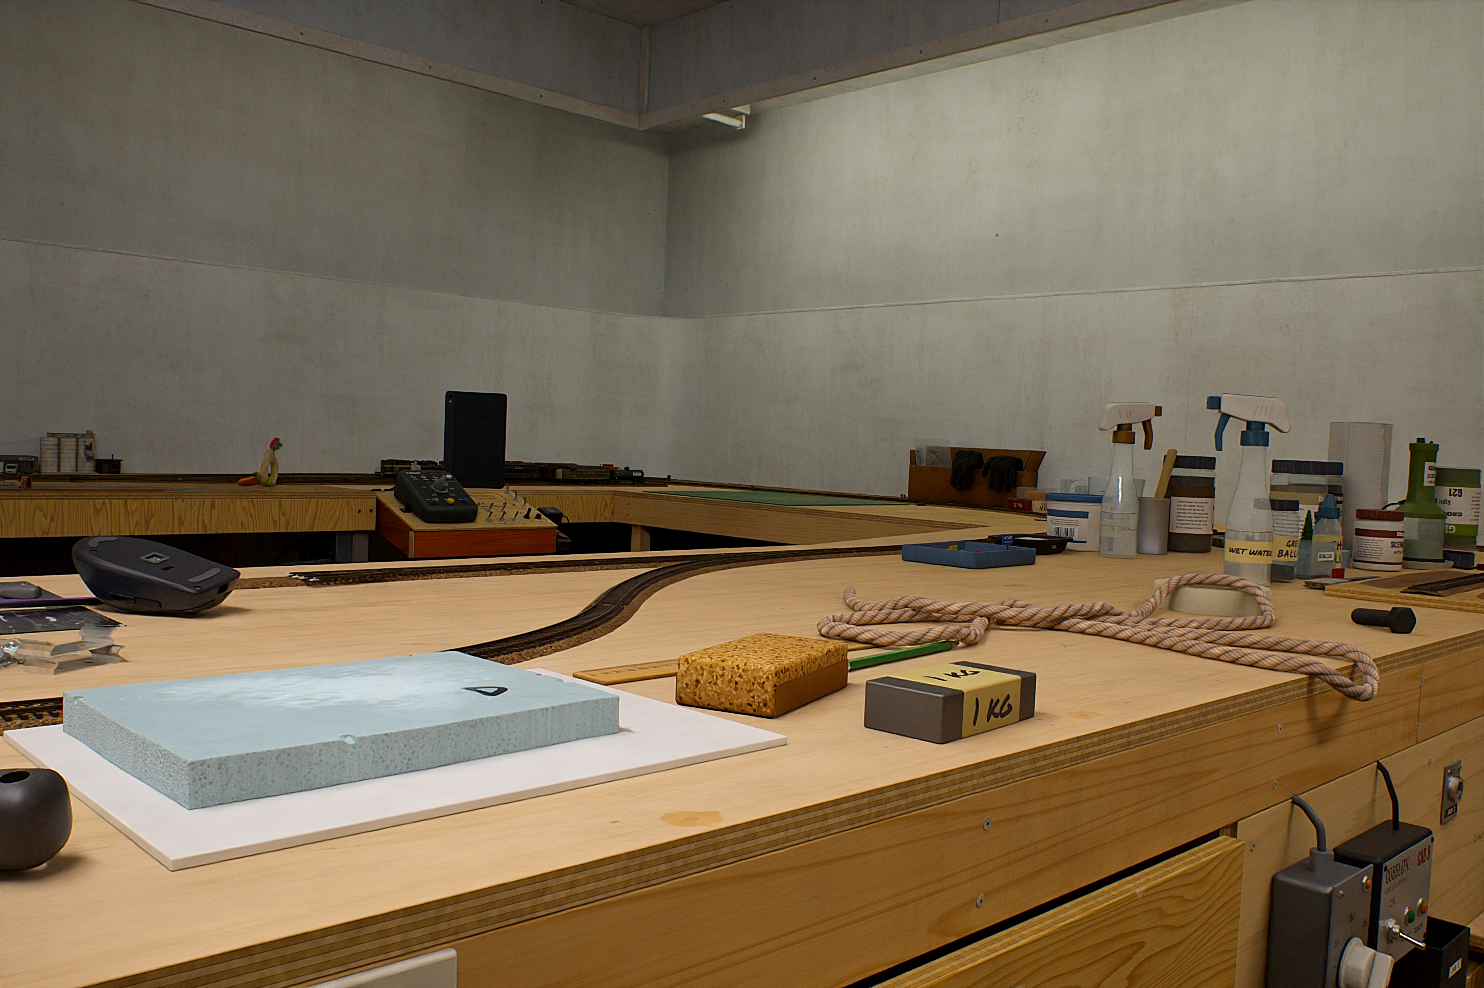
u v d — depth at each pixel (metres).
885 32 2.682
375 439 3.696
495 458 3.190
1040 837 0.644
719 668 0.684
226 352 3.371
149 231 3.231
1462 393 2.545
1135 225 3.111
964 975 0.576
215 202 3.345
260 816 0.455
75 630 0.851
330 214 3.575
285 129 3.466
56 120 3.058
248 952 0.353
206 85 3.307
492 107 3.924
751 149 4.127
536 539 2.979
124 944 0.348
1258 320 2.860
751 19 2.988
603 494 3.375
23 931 0.353
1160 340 3.040
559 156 4.113
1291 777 0.871
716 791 0.530
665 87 3.224
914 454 3.530
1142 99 3.094
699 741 0.599
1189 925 0.738
